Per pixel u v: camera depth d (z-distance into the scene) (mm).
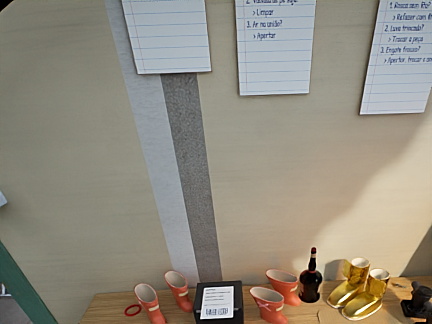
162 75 534
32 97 542
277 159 647
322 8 488
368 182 694
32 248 753
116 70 525
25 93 538
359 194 713
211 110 576
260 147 628
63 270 805
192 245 779
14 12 459
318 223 759
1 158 608
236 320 710
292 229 766
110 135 593
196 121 587
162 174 652
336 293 783
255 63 526
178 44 501
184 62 518
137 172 645
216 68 533
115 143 604
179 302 781
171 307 798
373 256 840
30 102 547
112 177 649
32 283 827
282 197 707
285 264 840
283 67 532
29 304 863
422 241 816
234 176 666
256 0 472
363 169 673
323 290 841
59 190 660
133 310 791
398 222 771
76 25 481
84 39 494
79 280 831
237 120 591
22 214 691
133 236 750
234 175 664
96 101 554
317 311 773
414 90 569
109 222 720
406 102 582
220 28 497
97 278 830
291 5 479
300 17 489
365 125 612
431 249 836
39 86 532
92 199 679
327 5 486
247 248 796
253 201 709
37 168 626
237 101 569
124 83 538
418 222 775
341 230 777
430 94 581
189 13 477
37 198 668
